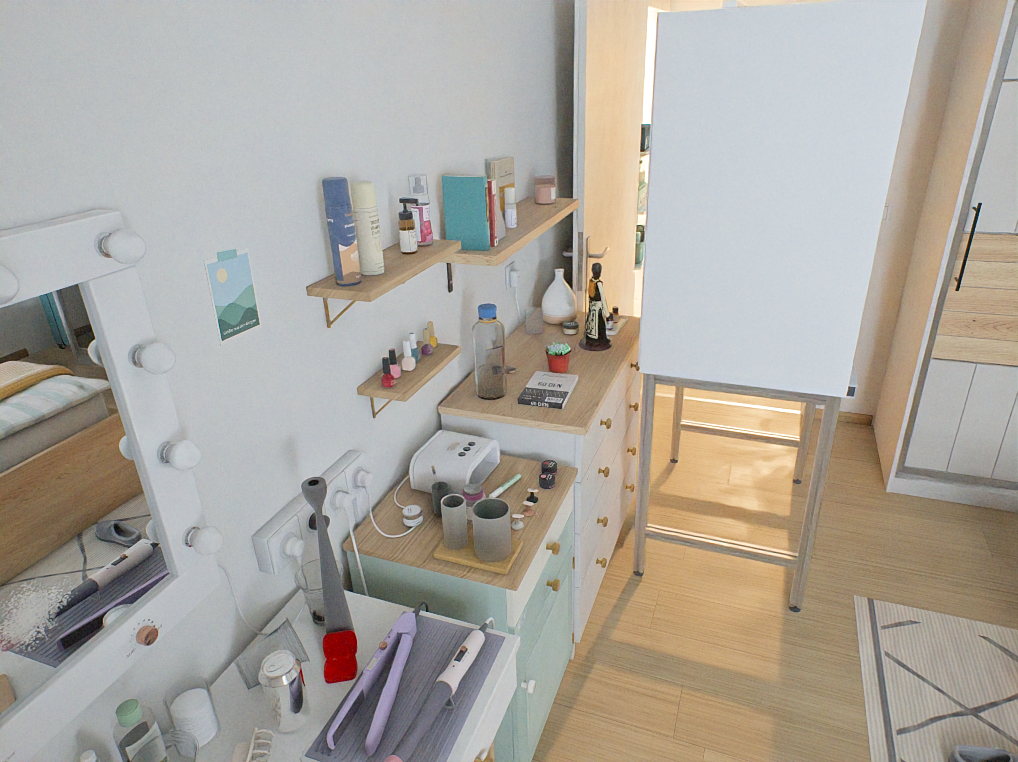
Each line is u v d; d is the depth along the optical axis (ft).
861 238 5.933
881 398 11.102
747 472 10.366
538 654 5.640
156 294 3.435
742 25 5.612
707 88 5.886
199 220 3.631
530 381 6.776
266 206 4.088
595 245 9.178
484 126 6.858
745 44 5.657
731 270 6.432
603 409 6.842
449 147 6.203
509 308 8.166
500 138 7.276
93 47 2.988
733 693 6.831
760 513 9.443
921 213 9.974
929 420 9.350
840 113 5.616
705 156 6.110
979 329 8.684
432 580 5.042
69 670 3.090
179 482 3.532
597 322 7.466
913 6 5.180
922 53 9.289
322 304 4.716
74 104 2.939
